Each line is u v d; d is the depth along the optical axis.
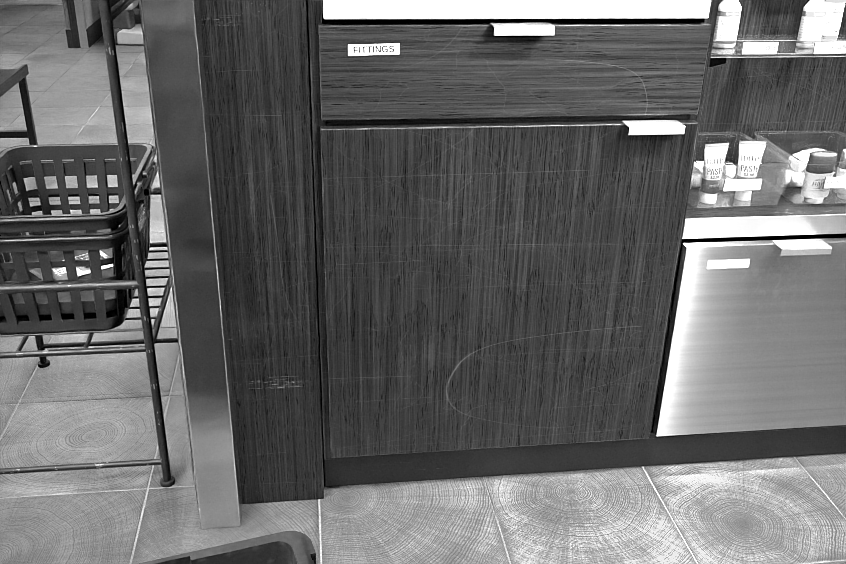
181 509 1.617
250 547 1.067
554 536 1.571
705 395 1.636
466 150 1.368
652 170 1.422
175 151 1.271
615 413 1.623
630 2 1.303
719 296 1.546
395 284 1.452
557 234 1.450
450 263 1.448
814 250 1.499
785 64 1.652
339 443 1.575
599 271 1.490
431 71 1.312
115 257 1.532
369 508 1.629
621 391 1.603
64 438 1.806
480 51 1.308
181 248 1.336
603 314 1.528
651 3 1.307
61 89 4.451
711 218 1.497
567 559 1.519
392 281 1.449
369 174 1.365
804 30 1.493
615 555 1.530
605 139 1.389
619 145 1.396
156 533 1.559
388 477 1.690
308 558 1.066
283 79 1.306
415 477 1.698
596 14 1.304
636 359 1.577
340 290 1.445
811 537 1.580
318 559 1.509
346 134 1.333
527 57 1.321
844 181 1.535
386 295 1.459
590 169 1.408
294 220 1.403
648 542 1.561
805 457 1.794
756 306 1.565
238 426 1.557
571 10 1.297
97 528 1.568
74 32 5.358
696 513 1.633
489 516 1.615
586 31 1.315
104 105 4.185
